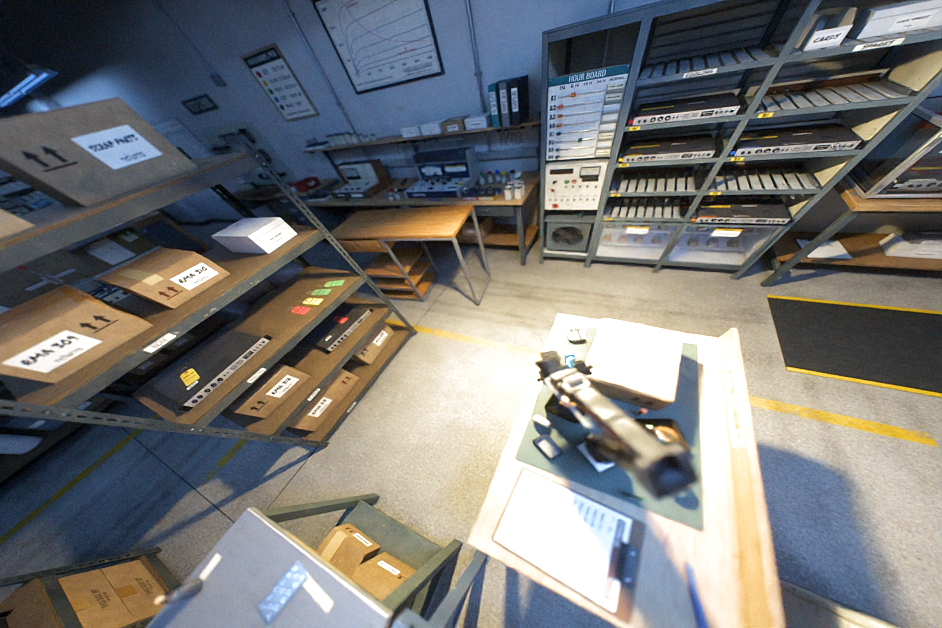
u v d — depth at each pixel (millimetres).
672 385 780
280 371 1470
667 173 2110
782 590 802
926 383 1415
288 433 1907
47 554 1626
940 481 1159
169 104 3317
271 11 2079
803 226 2132
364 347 1996
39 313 831
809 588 1025
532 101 2016
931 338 1566
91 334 852
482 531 731
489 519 746
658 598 593
